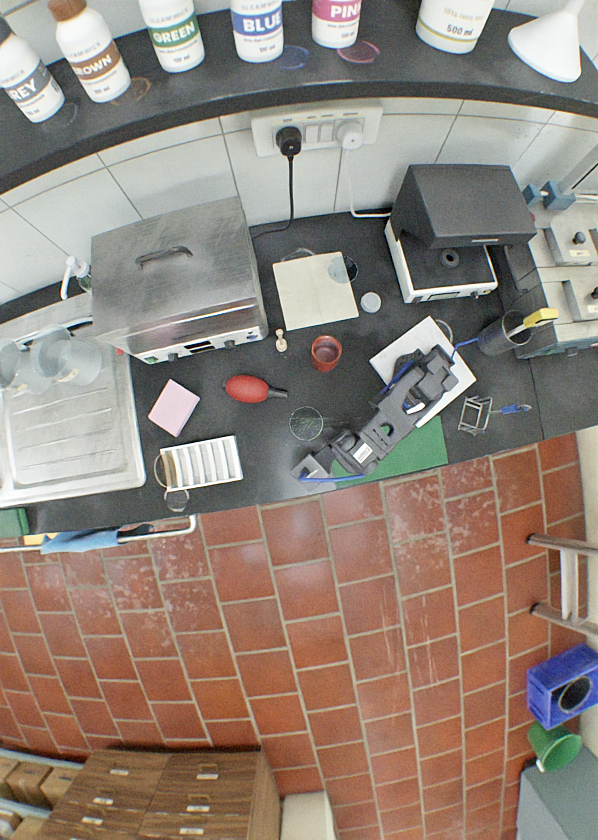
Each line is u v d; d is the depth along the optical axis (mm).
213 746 1533
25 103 237
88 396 777
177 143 490
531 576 1590
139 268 538
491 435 770
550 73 268
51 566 1587
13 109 270
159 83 269
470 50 271
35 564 1588
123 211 623
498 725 1536
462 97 291
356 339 781
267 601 1586
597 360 781
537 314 548
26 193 476
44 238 613
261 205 723
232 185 636
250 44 247
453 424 771
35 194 488
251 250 606
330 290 785
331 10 227
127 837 877
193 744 1531
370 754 1530
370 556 1599
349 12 229
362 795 1509
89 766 1277
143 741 1528
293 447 768
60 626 1567
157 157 510
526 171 664
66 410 775
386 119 511
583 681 1413
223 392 774
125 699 1545
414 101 469
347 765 1525
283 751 1532
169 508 760
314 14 239
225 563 1595
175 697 1550
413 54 272
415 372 519
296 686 1559
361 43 273
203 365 777
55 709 1532
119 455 770
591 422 772
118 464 769
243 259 548
